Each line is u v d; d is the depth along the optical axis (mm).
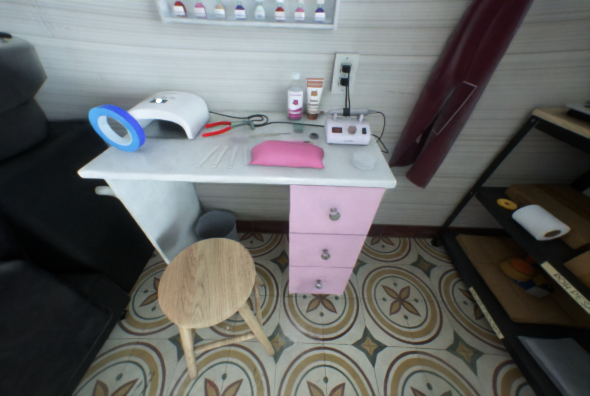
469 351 935
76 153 790
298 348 923
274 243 1312
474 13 588
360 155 583
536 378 799
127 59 744
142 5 651
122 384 839
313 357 901
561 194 919
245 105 837
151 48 719
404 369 881
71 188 777
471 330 992
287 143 569
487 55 622
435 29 668
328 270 879
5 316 528
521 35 681
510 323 919
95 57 745
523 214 824
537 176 1031
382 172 563
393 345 939
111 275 953
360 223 676
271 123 763
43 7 672
